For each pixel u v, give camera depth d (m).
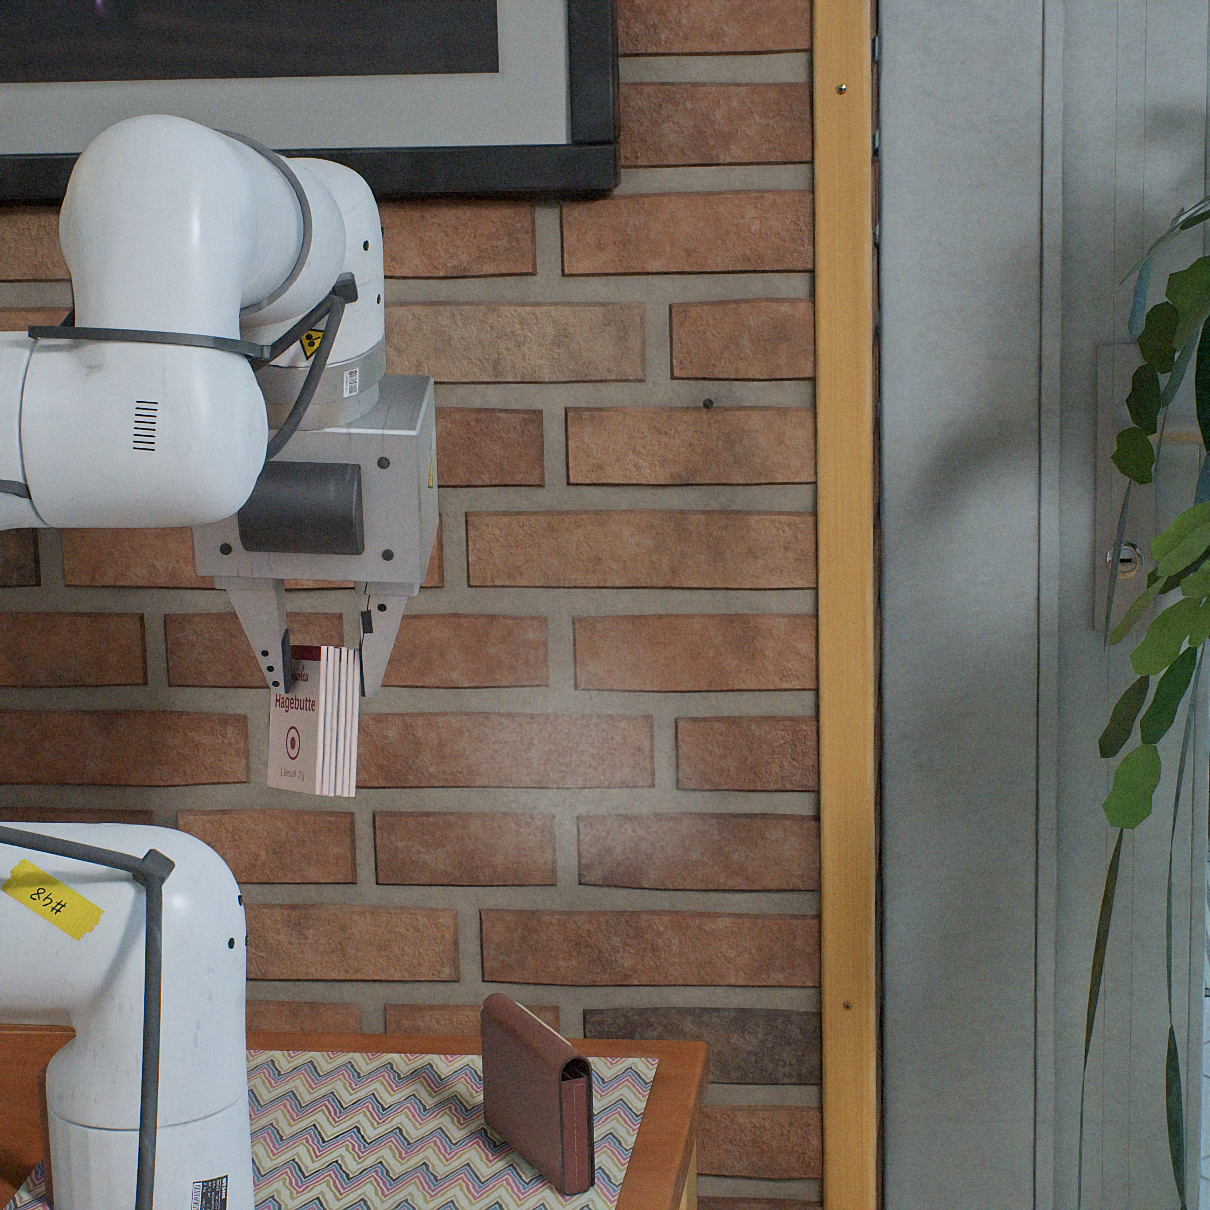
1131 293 1.959
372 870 1.774
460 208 1.673
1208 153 1.936
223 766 1.768
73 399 1.127
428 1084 1.636
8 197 1.679
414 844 1.763
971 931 2.053
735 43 1.633
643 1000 1.770
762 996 1.760
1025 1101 2.076
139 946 1.098
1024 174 1.933
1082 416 1.981
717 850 1.738
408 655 1.737
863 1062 1.752
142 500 1.136
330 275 1.279
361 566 1.434
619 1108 1.593
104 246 1.124
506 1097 1.533
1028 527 1.985
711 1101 1.779
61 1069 1.126
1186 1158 2.094
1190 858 2.040
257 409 1.151
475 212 1.672
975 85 1.924
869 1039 1.748
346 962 1.784
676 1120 1.578
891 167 1.942
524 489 1.709
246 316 1.242
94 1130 1.116
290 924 1.784
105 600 1.757
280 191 1.204
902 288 1.959
